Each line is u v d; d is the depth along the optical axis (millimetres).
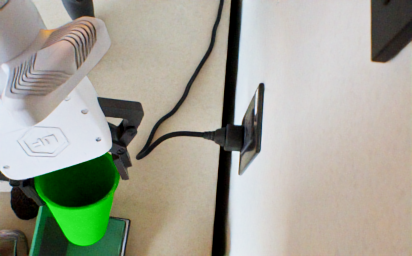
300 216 255
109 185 475
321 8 252
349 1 206
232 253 540
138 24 676
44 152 366
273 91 373
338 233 193
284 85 332
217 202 820
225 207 671
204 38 674
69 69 275
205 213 616
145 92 652
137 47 668
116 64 661
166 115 639
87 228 457
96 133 366
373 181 162
